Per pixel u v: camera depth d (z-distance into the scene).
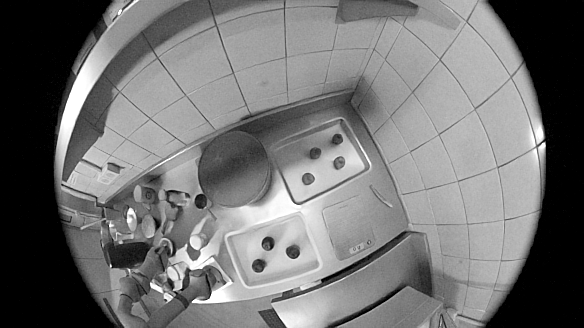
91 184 0.220
